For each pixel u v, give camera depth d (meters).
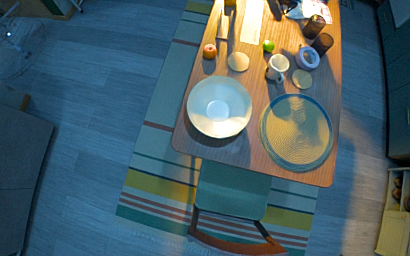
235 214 0.989
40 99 1.613
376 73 1.714
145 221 1.399
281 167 0.767
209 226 1.398
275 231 1.390
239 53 0.872
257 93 0.836
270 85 0.845
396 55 1.491
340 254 1.336
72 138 1.536
